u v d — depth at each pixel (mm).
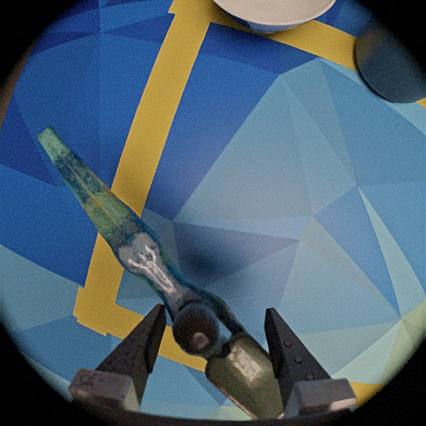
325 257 203
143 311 219
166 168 209
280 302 208
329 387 66
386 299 200
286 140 200
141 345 88
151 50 204
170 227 212
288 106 198
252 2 181
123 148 212
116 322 222
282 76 197
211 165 206
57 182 219
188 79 203
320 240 202
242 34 197
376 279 200
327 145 197
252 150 203
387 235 197
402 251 197
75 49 210
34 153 220
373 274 200
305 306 207
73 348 229
